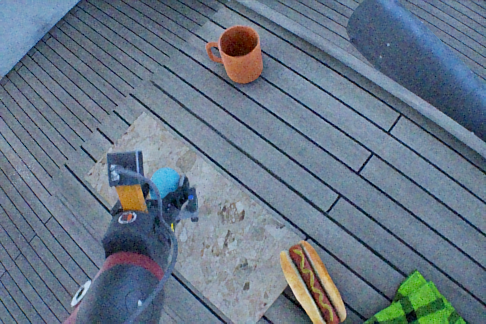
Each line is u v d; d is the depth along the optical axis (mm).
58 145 1798
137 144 874
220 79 907
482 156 757
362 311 688
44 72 1978
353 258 725
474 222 712
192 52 947
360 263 720
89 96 1871
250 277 738
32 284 1572
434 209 734
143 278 478
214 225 784
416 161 775
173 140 864
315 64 888
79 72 1936
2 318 1533
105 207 834
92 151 888
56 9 2050
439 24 1740
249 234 768
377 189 766
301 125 838
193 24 1933
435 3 1786
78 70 1942
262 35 937
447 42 1700
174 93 910
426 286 666
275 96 872
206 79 912
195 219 639
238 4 984
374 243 729
